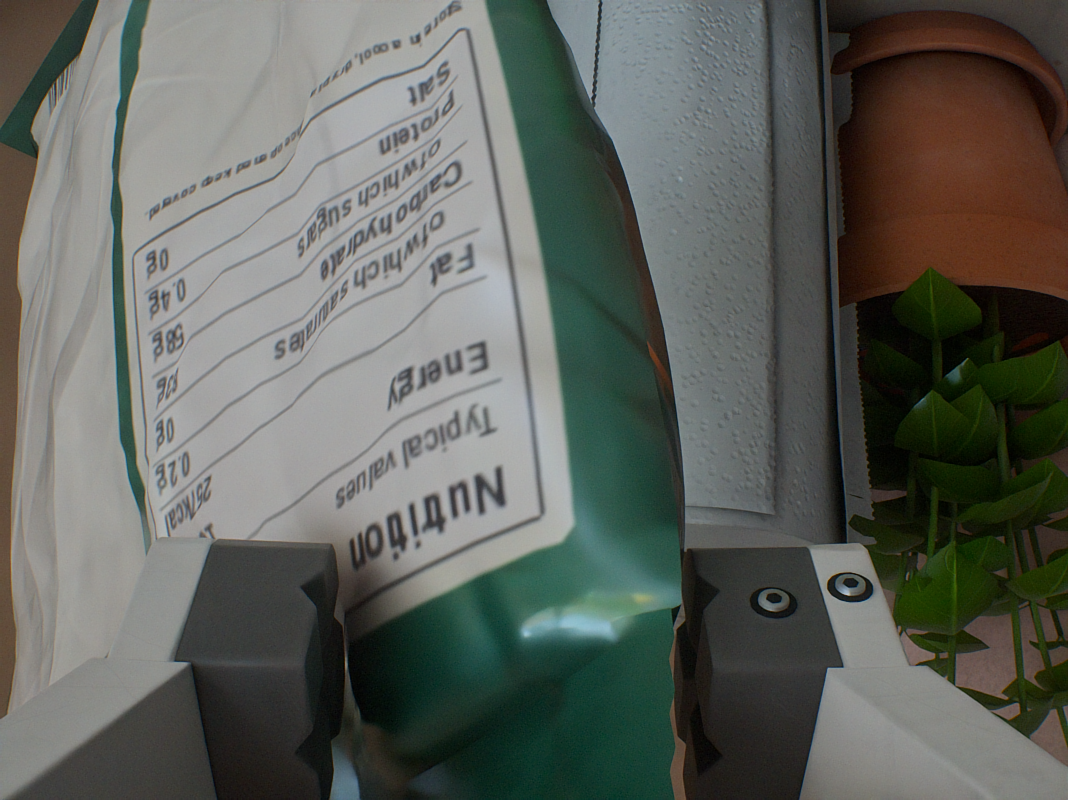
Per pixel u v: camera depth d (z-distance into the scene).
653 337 0.112
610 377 0.105
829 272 0.448
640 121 0.433
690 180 0.422
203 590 0.095
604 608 0.092
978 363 0.519
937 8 0.542
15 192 0.512
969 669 0.593
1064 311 0.540
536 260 0.111
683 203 0.419
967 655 0.597
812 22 0.479
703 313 0.407
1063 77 0.578
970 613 0.458
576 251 0.112
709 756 0.094
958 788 0.078
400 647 0.102
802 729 0.091
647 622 0.090
